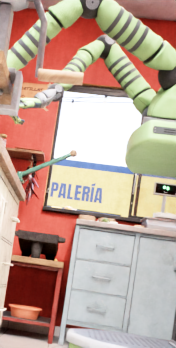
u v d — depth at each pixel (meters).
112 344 1.725
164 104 1.755
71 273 3.555
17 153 4.034
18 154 4.062
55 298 3.555
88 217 3.920
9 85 1.133
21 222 4.170
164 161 1.989
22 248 3.915
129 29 1.675
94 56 2.221
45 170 4.179
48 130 4.202
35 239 3.638
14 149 3.958
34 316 3.642
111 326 3.493
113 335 2.040
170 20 4.145
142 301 3.478
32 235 3.640
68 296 3.545
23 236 3.650
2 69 1.028
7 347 3.068
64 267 4.098
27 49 1.701
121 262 3.518
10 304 3.722
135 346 1.755
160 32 4.149
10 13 1.138
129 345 1.758
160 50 1.710
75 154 2.345
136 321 3.473
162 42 1.717
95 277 3.496
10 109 1.119
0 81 1.094
